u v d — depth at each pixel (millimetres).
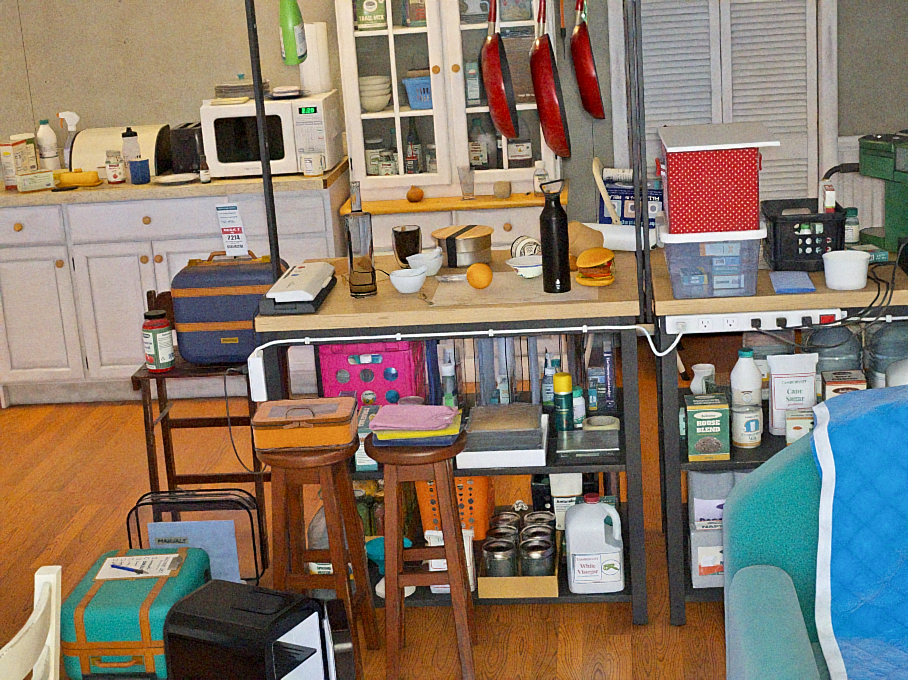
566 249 3990
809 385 4108
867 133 6448
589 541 4090
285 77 6618
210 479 4983
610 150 6569
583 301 3915
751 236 3781
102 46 6658
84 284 6309
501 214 6234
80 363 6405
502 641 4096
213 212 6176
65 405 6507
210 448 5822
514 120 4178
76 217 6236
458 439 3803
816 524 2994
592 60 3904
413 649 4087
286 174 6244
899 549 2946
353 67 6244
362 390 4405
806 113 6566
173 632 3559
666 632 4080
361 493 4475
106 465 5715
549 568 4303
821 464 2939
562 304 3903
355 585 4046
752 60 6523
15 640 2193
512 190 6337
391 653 3892
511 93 4203
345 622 3463
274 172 6183
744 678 2682
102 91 6711
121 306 6320
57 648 2441
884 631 2987
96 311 6344
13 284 6340
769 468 3035
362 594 4014
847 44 6360
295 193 6145
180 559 4217
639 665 3912
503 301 3967
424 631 4186
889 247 4195
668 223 3789
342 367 4391
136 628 3957
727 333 6877
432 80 6229
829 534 2951
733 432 4083
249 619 3490
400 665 4003
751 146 3718
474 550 4473
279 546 3875
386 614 3871
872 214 6529
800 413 4069
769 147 6606
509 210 6230
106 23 6630
